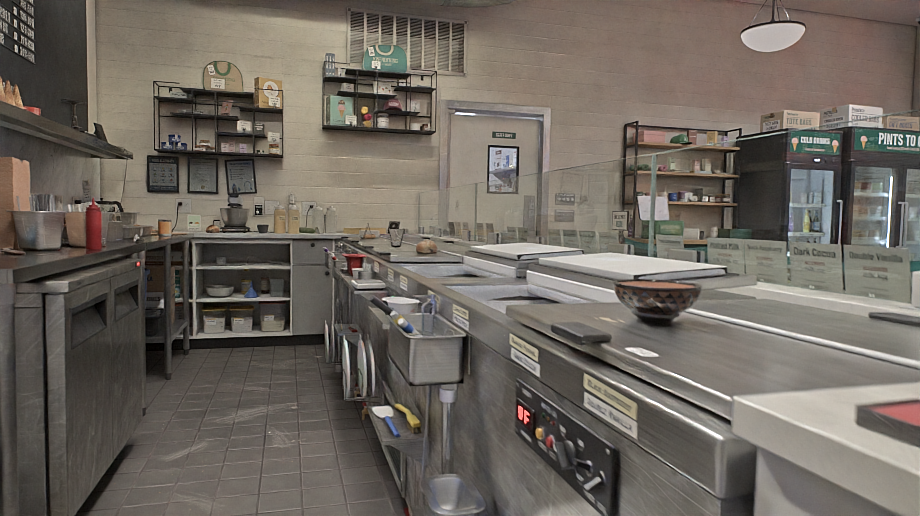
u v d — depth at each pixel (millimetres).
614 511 733
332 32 5225
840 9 6512
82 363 1944
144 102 4861
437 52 5473
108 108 4793
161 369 4092
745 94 6417
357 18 5268
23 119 2726
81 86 4405
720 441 552
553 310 1118
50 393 1790
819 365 721
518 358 1032
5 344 1615
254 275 5145
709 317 1061
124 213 4457
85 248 2461
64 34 4069
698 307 1193
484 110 5645
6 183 2299
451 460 1332
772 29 4045
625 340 850
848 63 6763
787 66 6542
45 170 3720
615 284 1025
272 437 2883
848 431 449
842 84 6759
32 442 1784
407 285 1998
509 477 1080
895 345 850
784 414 486
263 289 5042
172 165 4930
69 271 2083
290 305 4832
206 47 4960
